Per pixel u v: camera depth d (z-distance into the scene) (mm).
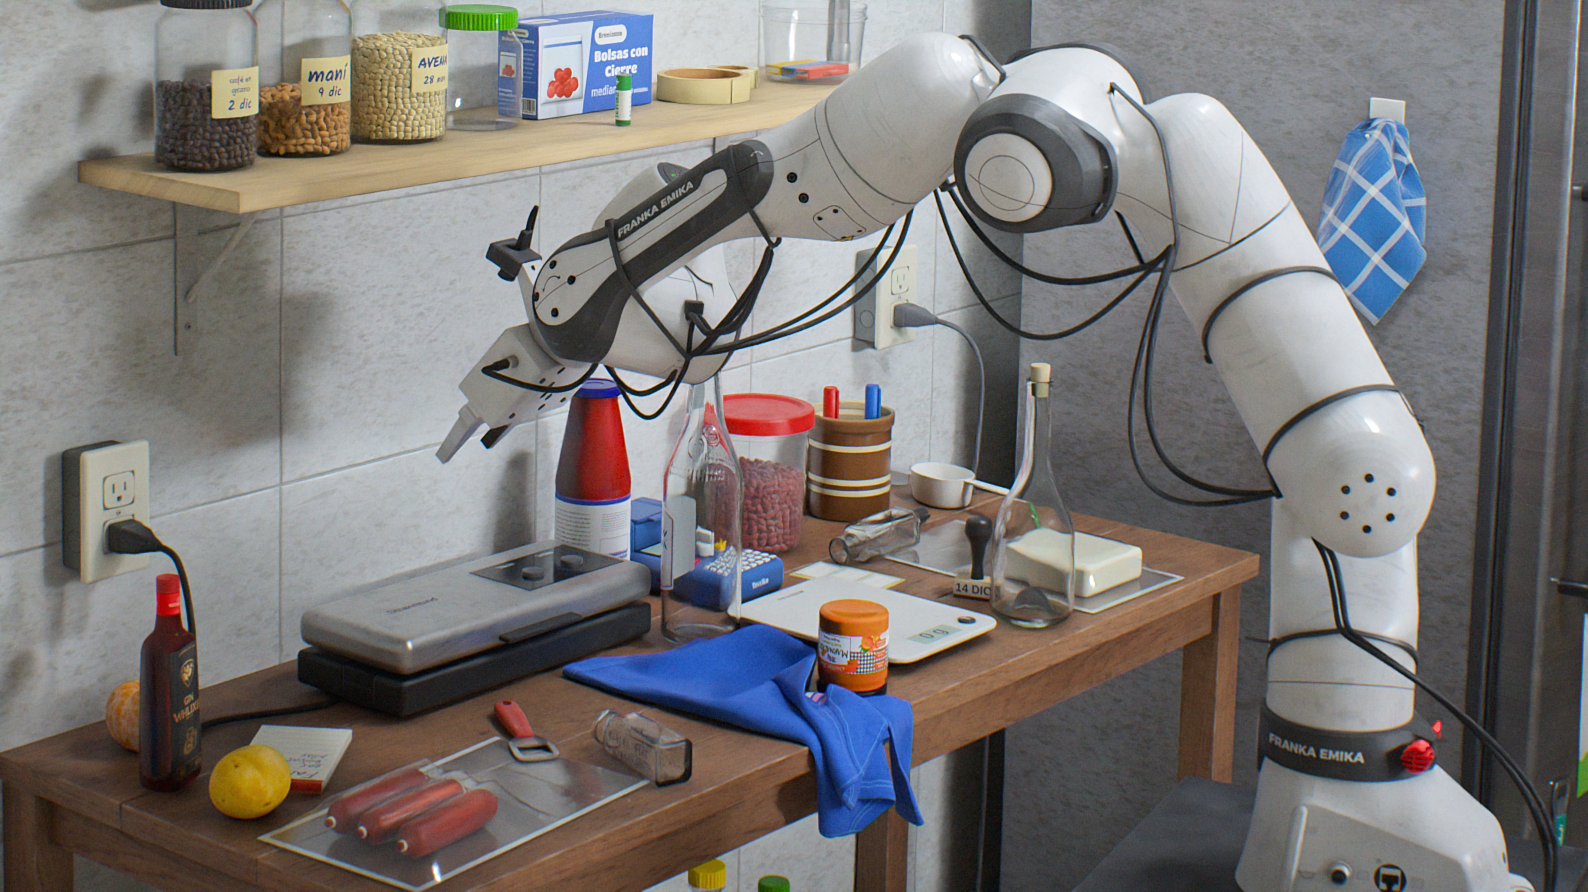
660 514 3096
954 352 3629
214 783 2403
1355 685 2200
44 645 2586
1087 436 3488
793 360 3380
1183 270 2197
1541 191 3099
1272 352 2175
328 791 2485
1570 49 3068
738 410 3203
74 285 2576
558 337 2395
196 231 2670
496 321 2993
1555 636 3163
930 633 2875
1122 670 3080
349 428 2848
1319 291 2186
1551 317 3103
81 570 2561
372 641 2661
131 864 2477
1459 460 3183
